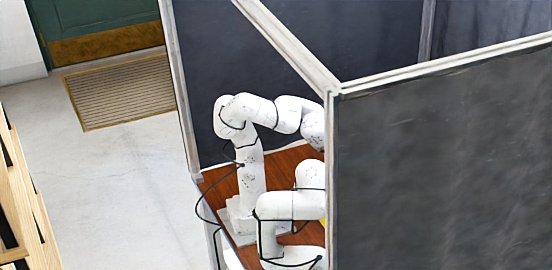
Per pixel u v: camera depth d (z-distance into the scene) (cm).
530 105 132.3
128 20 448.2
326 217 137.3
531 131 138.1
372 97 115.5
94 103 420.3
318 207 180.6
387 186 132.4
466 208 146.4
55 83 438.5
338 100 116.2
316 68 122.6
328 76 119.5
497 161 139.3
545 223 161.3
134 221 342.3
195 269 317.5
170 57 225.4
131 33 454.5
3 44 421.2
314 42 248.6
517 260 168.7
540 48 127.5
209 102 247.2
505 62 122.8
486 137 134.0
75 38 442.4
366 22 251.2
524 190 150.9
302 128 214.1
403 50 266.6
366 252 141.3
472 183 141.7
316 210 180.7
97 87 433.5
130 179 366.4
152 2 447.9
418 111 122.8
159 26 458.8
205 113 249.4
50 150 387.0
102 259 323.8
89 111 414.2
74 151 385.7
